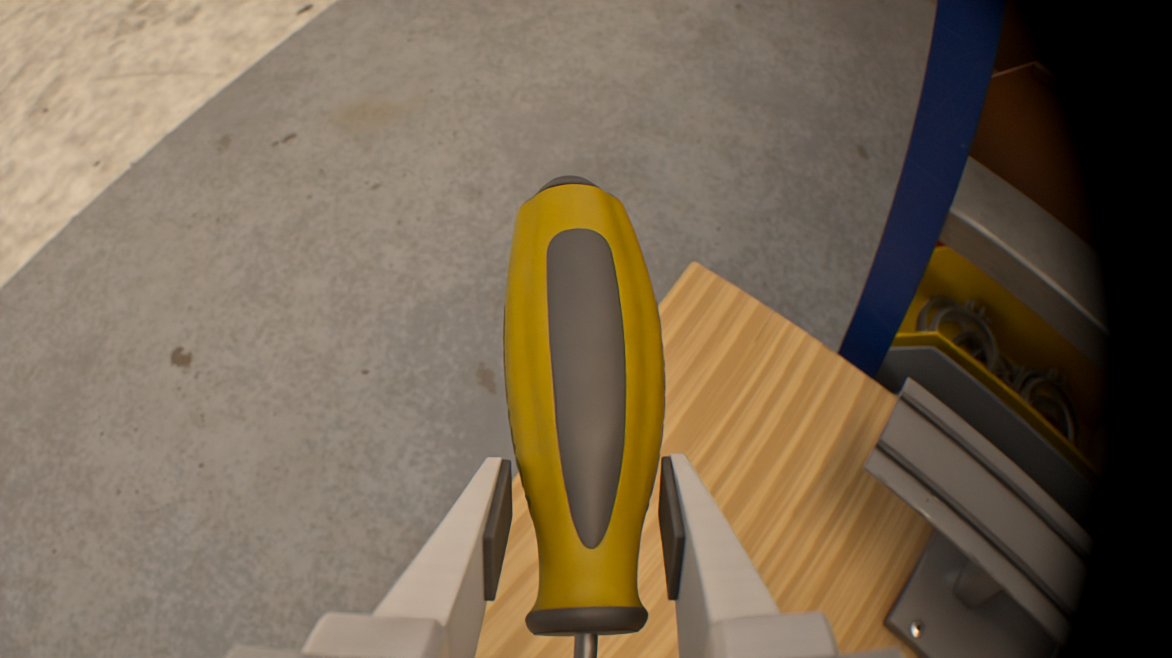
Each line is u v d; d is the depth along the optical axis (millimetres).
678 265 1432
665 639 344
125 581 1544
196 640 1417
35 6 3493
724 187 1477
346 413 1559
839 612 306
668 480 131
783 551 338
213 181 2102
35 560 1657
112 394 1826
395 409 1521
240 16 2575
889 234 308
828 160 1394
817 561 326
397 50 2130
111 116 2515
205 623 1430
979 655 239
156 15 2840
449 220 1718
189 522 1562
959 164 232
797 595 322
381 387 1559
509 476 151
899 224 296
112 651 1467
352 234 1804
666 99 1666
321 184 1933
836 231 1307
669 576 118
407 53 2106
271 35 2422
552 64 1870
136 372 1833
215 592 1457
